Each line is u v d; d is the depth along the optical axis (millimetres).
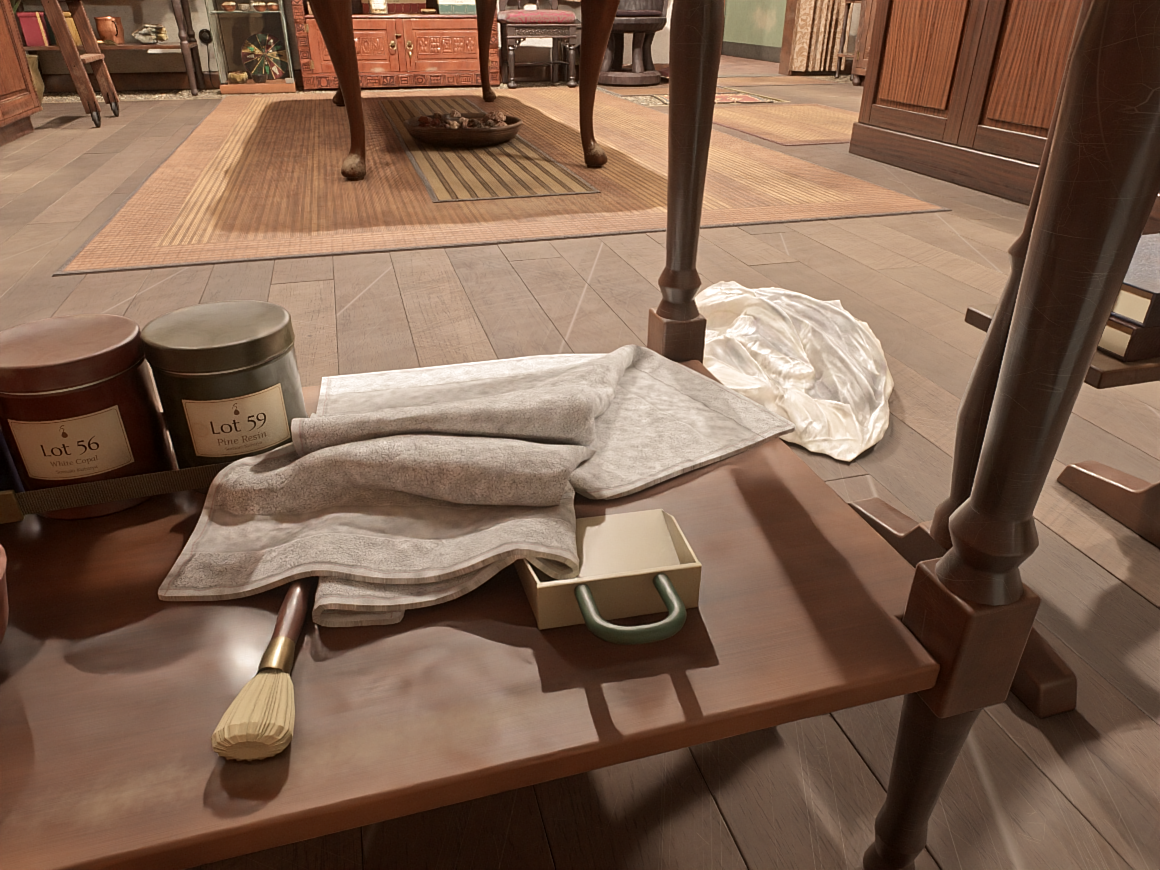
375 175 2599
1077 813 576
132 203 2238
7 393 481
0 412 492
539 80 5597
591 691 396
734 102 4470
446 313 1482
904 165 2743
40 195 2349
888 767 610
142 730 374
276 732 354
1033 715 655
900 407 1148
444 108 4134
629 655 418
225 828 330
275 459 545
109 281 1643
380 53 4969
